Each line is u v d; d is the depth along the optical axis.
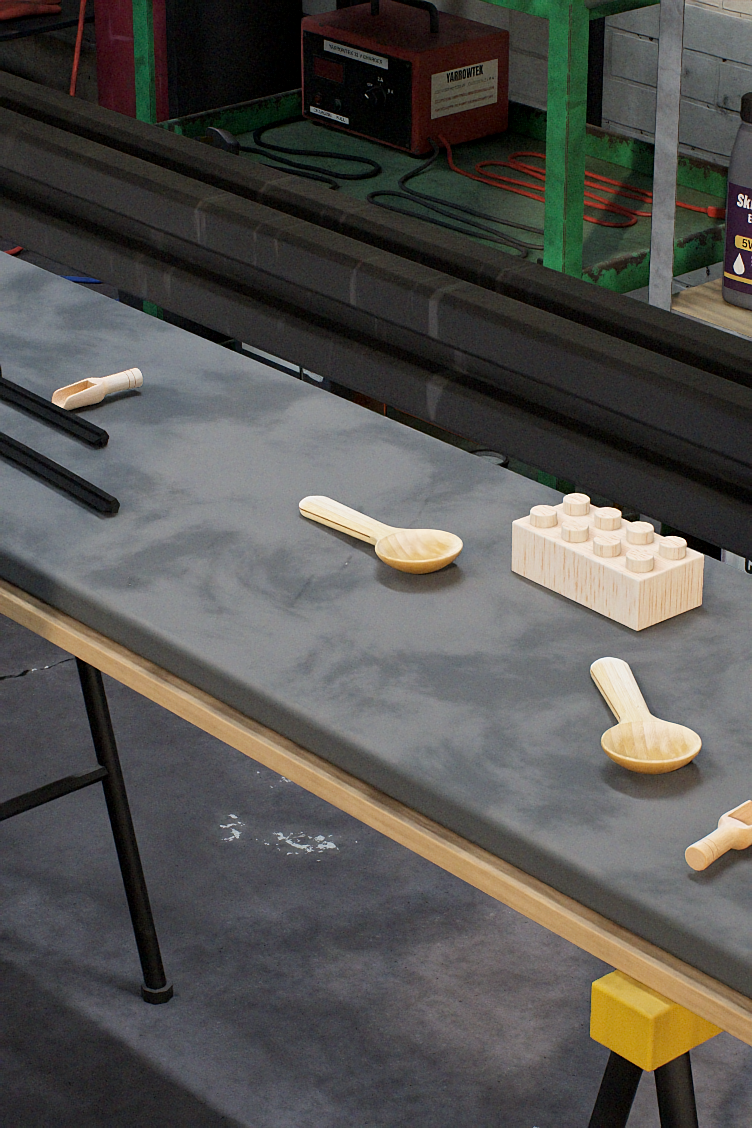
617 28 4.551
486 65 3.904
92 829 3.236
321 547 2.131
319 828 3.237
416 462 2.271
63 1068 2.826
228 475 2.249
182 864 3.168
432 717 1.895
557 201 3.314
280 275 0.423
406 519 2.175
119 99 4.996
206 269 0.444
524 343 0.387
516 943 3.025
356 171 3.844
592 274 3.383
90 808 3.278
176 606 2.043
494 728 1.881
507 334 0.389
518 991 2.945
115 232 0.460
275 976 2.970
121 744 3.412
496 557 2.115
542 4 3.247
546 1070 2.822
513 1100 2.778
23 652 3.625
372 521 2.132
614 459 0.380
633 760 1.799
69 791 2.836
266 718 1.934
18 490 2.224
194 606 2.043
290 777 1.915
